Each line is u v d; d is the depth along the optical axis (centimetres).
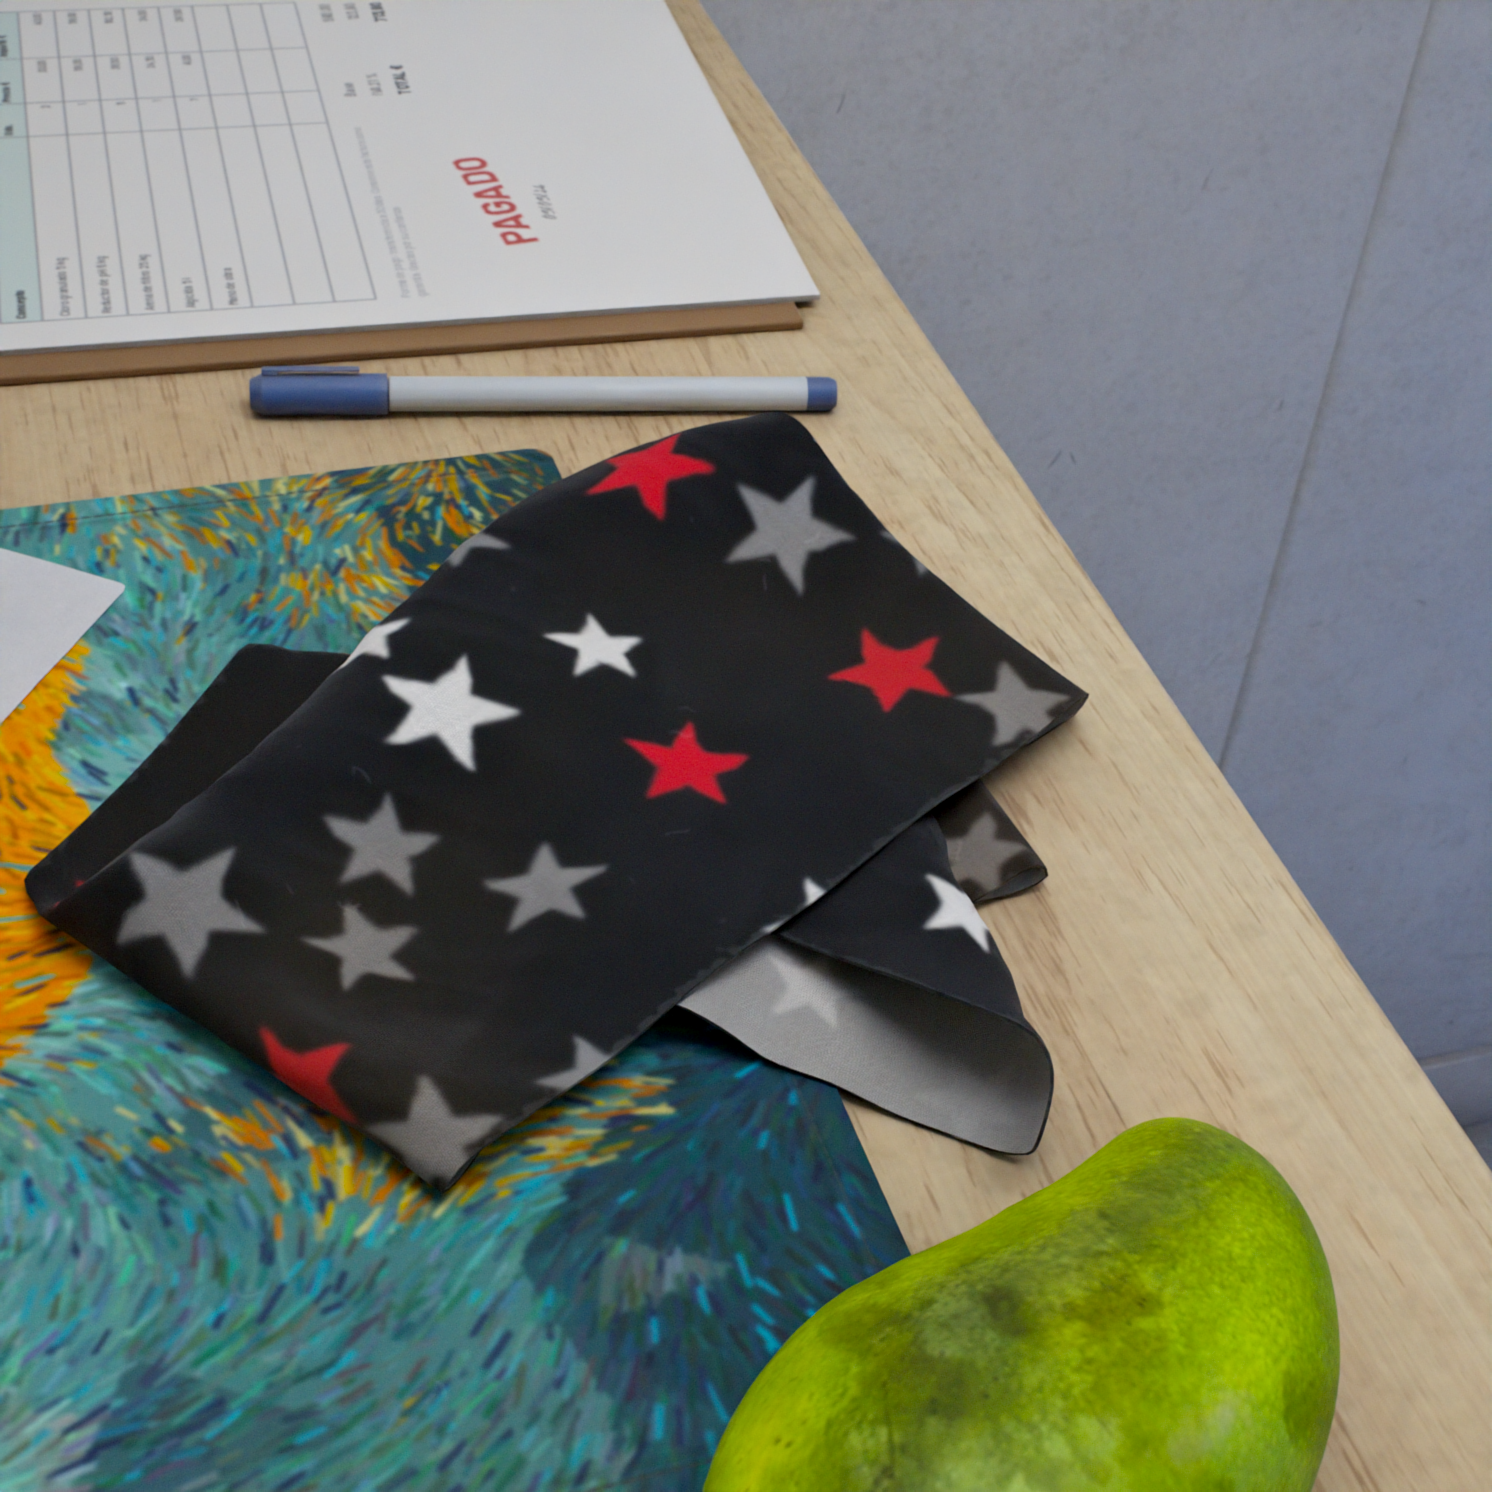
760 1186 42.5
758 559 53.5
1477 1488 39.4
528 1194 41.9
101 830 47.7
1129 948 48.2
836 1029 45.0
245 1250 40.6
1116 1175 38.4
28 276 63.0
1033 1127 43.4
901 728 50.3
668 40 76.8
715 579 53.1
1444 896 142.7
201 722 49.8
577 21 77.3
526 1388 39.0
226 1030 43.1
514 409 60.5
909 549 57.8
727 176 70.2
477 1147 41.3
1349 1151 44.6
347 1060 42.2
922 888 46.6
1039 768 52.1
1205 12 96.6
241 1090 43.2
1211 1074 45.8
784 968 45.7
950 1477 31.8
